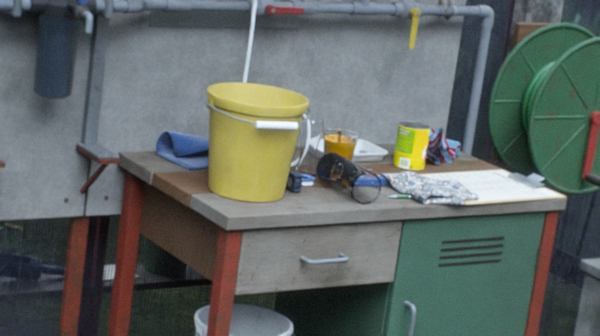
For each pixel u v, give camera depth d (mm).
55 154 3824
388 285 3852
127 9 3714
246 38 4011
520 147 4486
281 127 3575
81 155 3861
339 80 4190
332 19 4129
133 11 3722
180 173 3797
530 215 4002
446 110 4400
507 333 4068
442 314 3939
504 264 4000
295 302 4167
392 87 4285
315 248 3685
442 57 4345
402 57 4276
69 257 3936
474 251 3938
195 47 3943
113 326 3982
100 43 3783
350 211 3693
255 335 3914
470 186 4004
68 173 3856
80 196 3889
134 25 3841
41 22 3716
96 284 4179
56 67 3645
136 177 3891
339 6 4054
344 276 3750
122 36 3833
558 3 4524
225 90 3739
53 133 3807
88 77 3807
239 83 3757
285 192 3759
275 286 3656
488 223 3937
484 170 4184
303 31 4093
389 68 4263
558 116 4309
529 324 4097
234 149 3611
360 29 4182
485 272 3975
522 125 4468
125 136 3909
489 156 4694
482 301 3995
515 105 4436
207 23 3936
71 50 3774
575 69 4296
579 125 4358
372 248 3771
